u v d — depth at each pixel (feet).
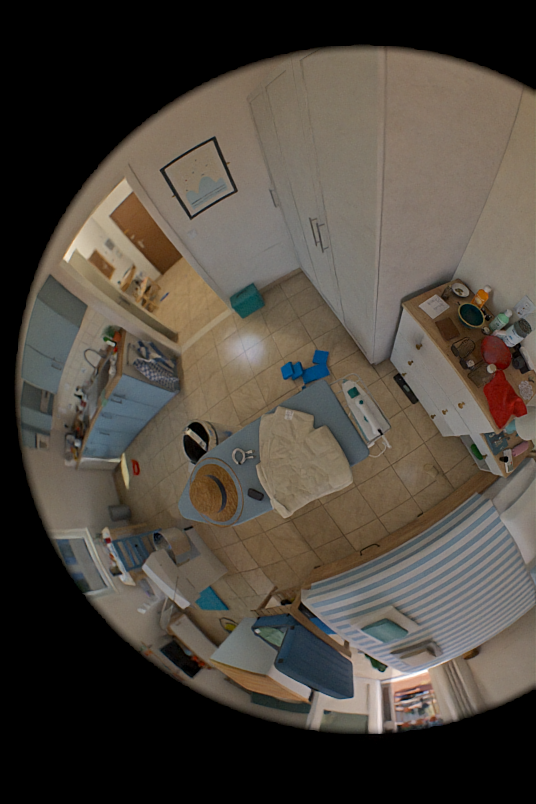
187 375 5.973
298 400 2.683
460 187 1.404
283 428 2.558
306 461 2.412
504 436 3.585
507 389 2.678
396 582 2.864
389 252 2.107
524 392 2.724
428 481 4.986
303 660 1.187
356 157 1.044
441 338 2.985
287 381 5.794
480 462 4.632
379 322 3.659
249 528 4.637
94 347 2.522
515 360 2.739
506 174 1.107
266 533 4.616
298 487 2.299
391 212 1.538
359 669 2.542
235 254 4.654
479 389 2.763
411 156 0.932
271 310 6.499
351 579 3.130
